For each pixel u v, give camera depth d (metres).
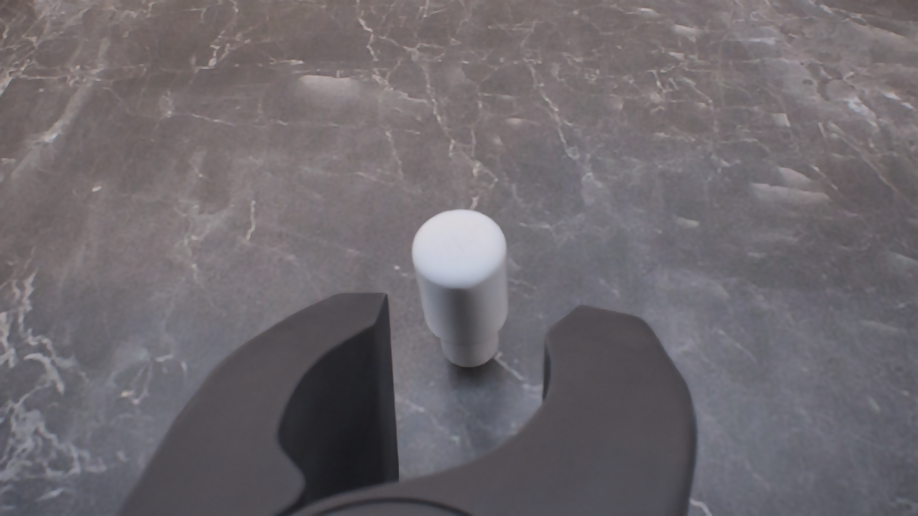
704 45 0.322
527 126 0.298
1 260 0.271
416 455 0.215
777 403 0.218
